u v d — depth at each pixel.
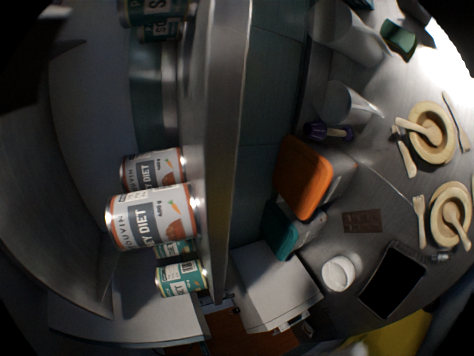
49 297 0.201
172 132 0.318
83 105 0.198
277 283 0.521
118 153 0.295
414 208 0.192
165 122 0.299
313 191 0.304
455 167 0.082
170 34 0.131
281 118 0.404
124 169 0.216
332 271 0.441
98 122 0.236
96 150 0.265
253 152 0.440
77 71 0.147
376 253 0.294
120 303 0.335
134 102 0.251
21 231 0.071
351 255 0.376
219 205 0.123
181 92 0.178
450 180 0.099
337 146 0.389
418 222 0.183
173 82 0.256
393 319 0.179
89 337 0.187
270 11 0.208
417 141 0.156
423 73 0.092
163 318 0.338
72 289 0.157
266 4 0.193
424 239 0.159
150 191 0.178
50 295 0.211
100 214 0.356
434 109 0.095
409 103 0.161
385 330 0.377
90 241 0.300
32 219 0.106
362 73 0.243
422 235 0.166
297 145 0.324
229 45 0.059
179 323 0.336
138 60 0.203
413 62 0.101
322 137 0.292
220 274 0.210
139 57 0.200
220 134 0.089
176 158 0.247
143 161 0.229
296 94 0.372
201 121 0.085
